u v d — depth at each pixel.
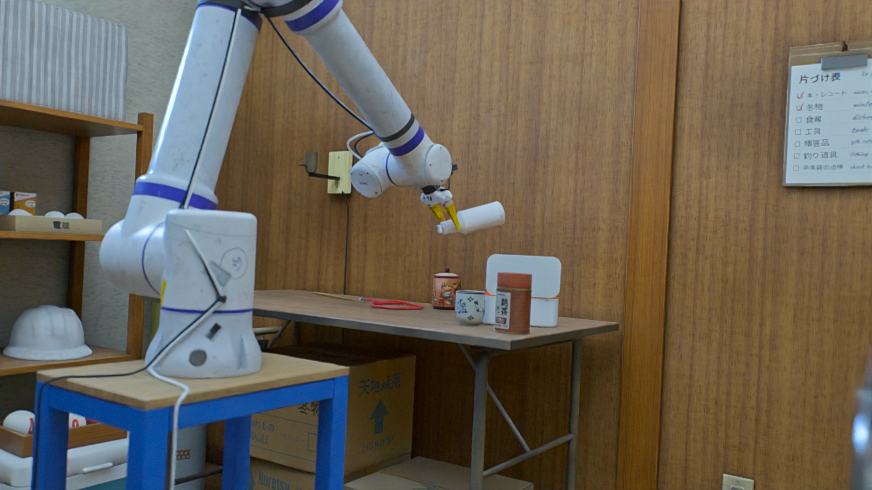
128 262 1.345
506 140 2.309
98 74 2.350
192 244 1.237
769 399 1.854
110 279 1.420
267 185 2.928
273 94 2.923
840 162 1.765
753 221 1.887
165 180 1.377
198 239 1.237
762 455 1.860
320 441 1.392
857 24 1.769
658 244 2.009
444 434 2.411
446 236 2.429
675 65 1.998
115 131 2.443
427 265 2.470
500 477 2.060
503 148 2.315
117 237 1.389
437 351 2.436
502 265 1.790
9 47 2.139
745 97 1.908
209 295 1.241
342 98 2.712
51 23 2.230
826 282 1.789
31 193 2.404
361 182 1.851
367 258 2.621
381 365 2.120
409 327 1.677
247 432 1.552
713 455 1.927
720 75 1.945
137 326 2.409
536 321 1.801
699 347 1.955
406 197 2.529
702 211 1.961
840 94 1.769
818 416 1.791
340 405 1.392
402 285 2.528
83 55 2.312
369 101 1.620
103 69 2.364
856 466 0.444
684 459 1.969
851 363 1.755
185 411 1.106
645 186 2.034
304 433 2.038
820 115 1.792
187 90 1.429
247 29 1.489
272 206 2.908
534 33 2.264
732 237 1.915
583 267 2.149
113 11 2.757
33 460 1.219
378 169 1.826
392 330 1.702
